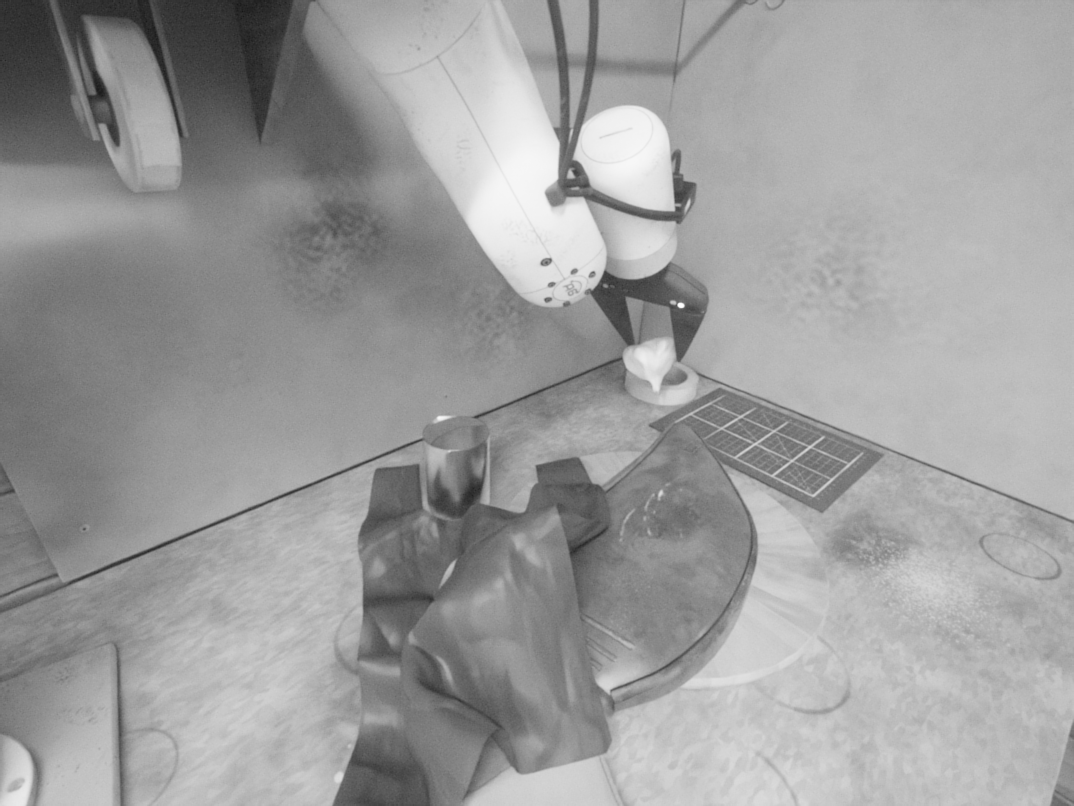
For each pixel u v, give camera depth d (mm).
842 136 681
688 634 420
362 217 576
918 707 439
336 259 575
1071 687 458
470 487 591
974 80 580
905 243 669
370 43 295
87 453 491
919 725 426
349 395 646
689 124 814
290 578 533
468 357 746
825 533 609
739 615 472
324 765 390
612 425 789
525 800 346
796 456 728
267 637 477
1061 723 431
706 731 418
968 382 667
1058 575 564
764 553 538
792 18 680
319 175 532
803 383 812
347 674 449
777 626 465
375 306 625
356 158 549
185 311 500
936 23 588
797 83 698
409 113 338
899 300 692
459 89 320
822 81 678
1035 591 546
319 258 562
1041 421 628
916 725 426
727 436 765
